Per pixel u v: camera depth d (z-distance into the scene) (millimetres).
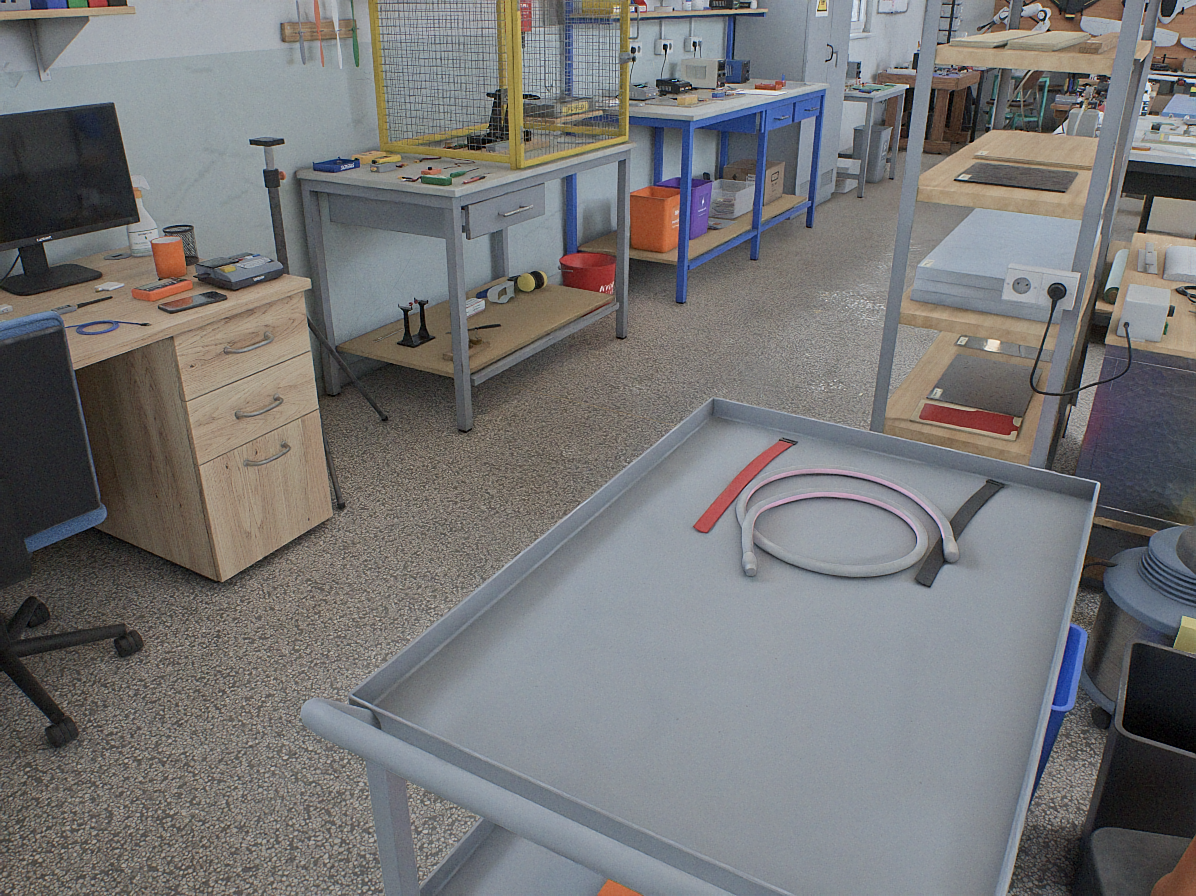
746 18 6063
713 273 5230
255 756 1947
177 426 2294
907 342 4242
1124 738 1428
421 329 3655
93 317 2185
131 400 2356
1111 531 2422
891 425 2433
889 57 9493
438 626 961
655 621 1013
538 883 1089
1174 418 2083
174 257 2451
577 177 4922
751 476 1308
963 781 806
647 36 5214
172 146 2870
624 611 1029
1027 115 10470
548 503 2914
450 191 2981
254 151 3140
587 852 624
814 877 719
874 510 1228
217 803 1831
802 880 716
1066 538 1166
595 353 4091
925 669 941
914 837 753
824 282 5089
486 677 930
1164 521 2176
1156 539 1932
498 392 3698
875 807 781
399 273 3906
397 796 916
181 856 1715
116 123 2476
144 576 2539
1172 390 2064
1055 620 1014
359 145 3547
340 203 3356
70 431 1796
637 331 4351
